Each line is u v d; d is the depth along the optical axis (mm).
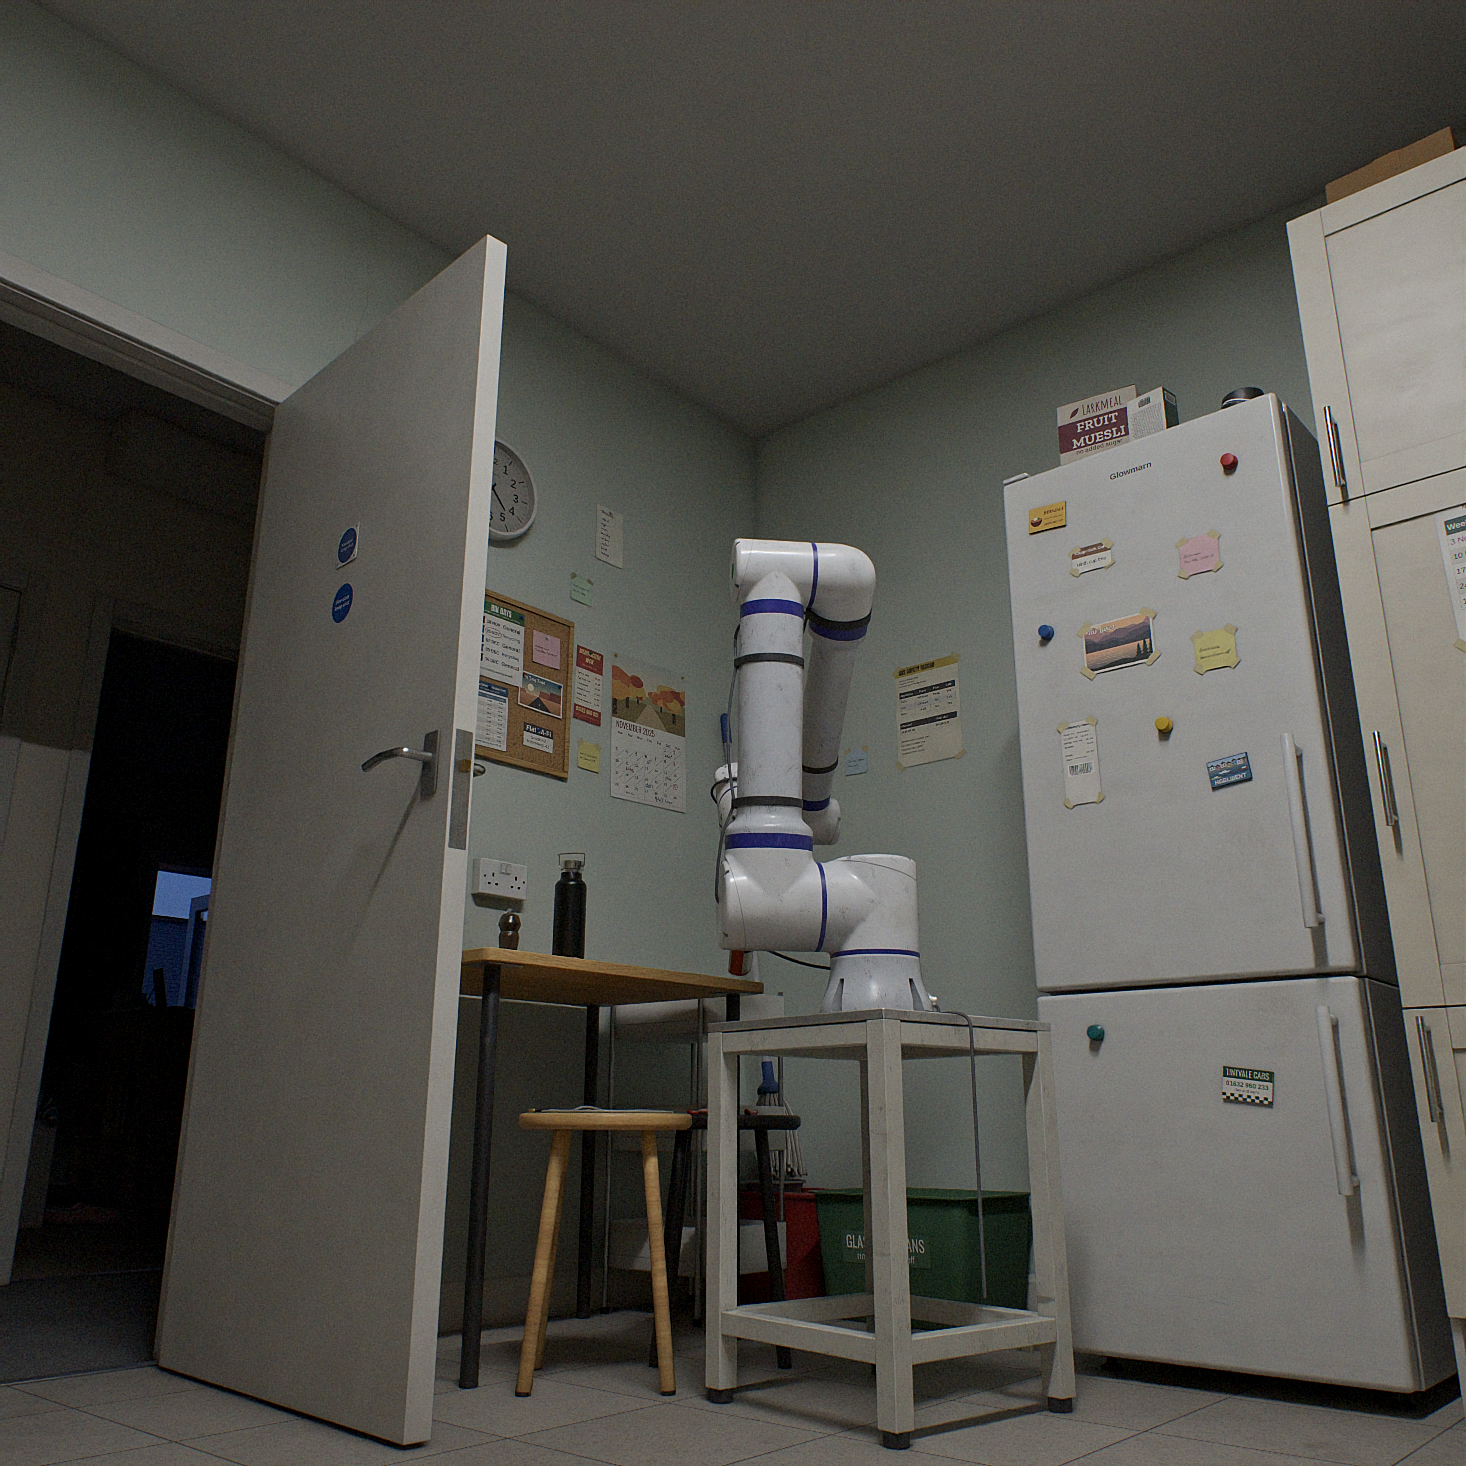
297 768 2422
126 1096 7116
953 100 2883
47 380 3988
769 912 2177
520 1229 2978
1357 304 2428
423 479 2303
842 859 2252
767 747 2247
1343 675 2448
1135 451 2633
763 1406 2039
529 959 2388
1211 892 2326
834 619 2367
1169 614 2502
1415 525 2268
